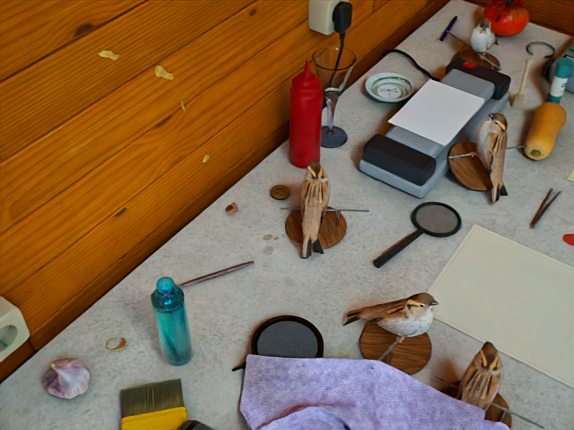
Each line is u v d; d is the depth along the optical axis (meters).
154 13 0.920
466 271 1.097
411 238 1.131
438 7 1.711
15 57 0.772
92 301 1.077
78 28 0.827
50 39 0.800
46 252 0.946
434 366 0.977
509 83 1.358
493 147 1.168
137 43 0.918
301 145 1.224
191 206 1.190
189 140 1.104
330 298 1.059
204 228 1.158
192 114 1.082
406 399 0.902
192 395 0.942
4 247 0.880
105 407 0.928
